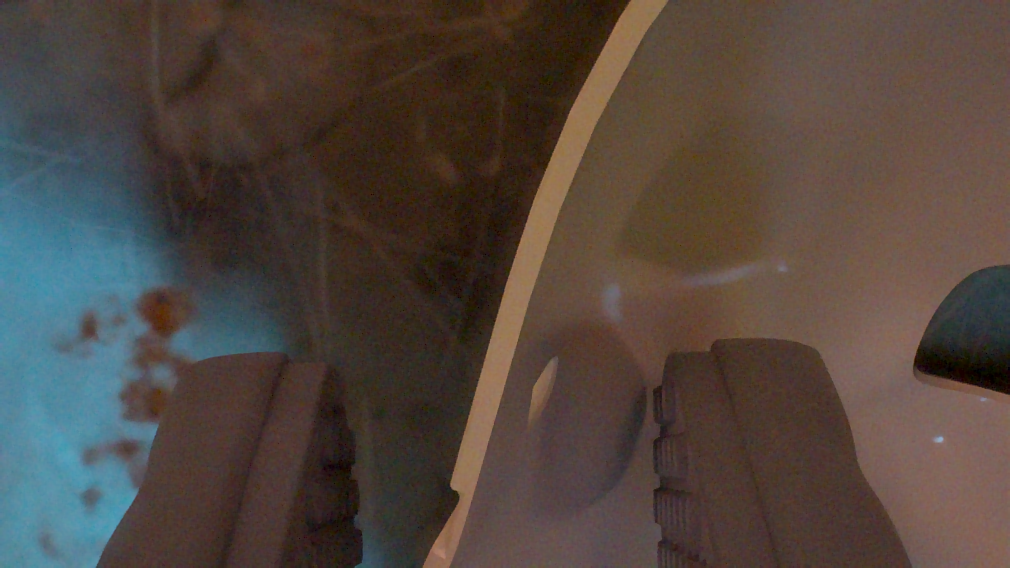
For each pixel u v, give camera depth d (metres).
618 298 0.119
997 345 0.174
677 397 0.116
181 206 0.146
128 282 0.147
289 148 0.146
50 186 0.142
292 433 0.110
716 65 0.118
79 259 0.145
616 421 0.127
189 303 0.149
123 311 0.147
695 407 0.112
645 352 0.127
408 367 0.157
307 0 0.142
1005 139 0.152
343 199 0.149
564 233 0.100
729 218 0.132
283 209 0.148
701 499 0.101
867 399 0.160
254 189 0.147
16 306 0.145
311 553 0.103
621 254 0.117
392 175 0.150
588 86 0.090
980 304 0.172
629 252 0.118
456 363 0.158
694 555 0.107
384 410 0.158
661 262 0.124
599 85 0.090
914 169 0.148
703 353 0.121
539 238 0.094
